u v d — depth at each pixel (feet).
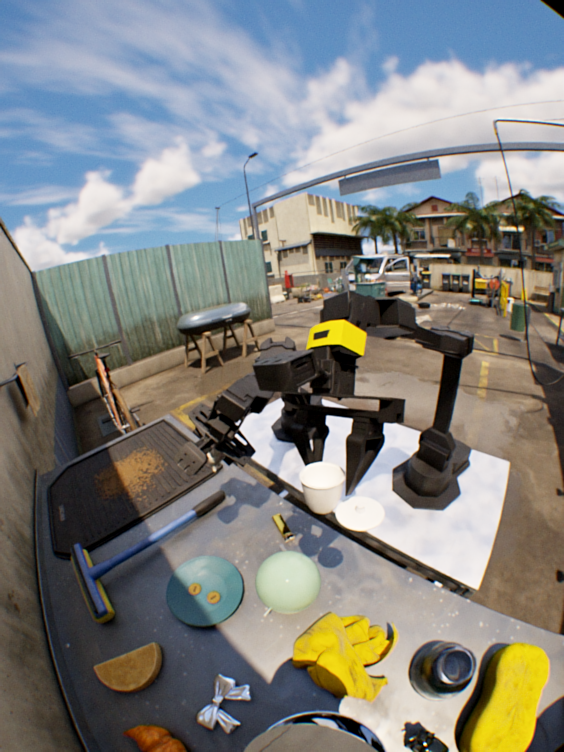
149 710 0.611
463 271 34.207
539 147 3.943
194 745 0.459
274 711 0.650
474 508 1.626
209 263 15.013
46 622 0.912
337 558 1.507
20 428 2.623
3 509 1.331
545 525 2.698
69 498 2.213
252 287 17.721
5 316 3.348
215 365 14.077
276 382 0.703
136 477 2.514
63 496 2.238
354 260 19.230
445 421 1.711
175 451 2.926
